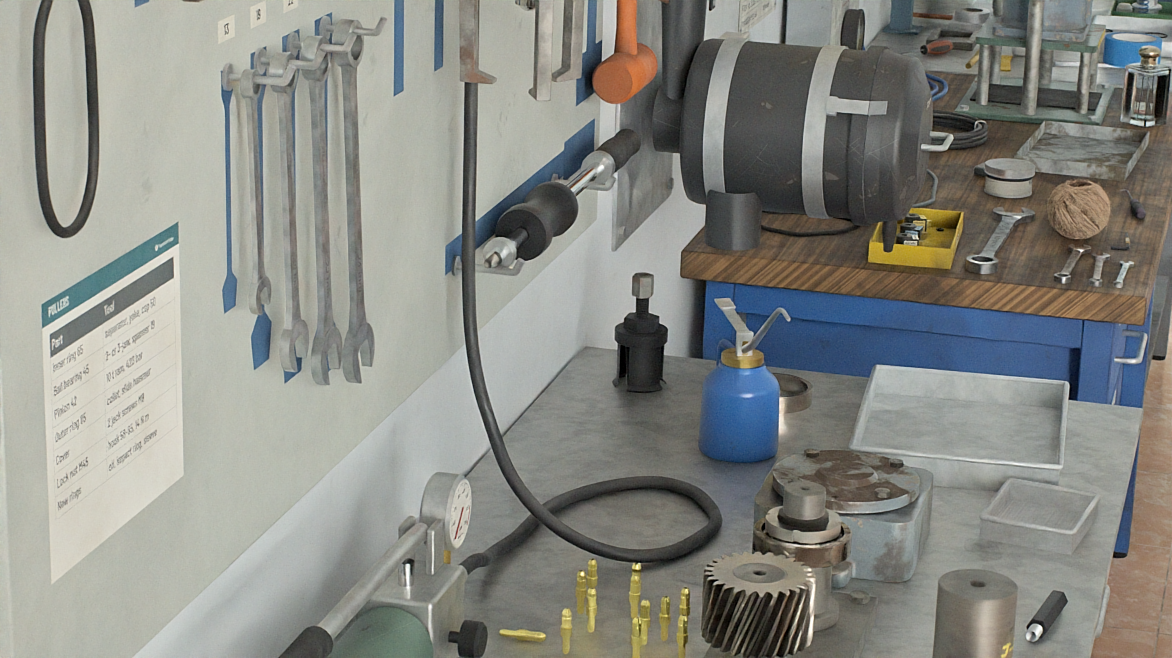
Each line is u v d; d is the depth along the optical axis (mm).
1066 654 2267
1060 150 4131
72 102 1649
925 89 3112
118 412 1766
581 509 2561
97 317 1718
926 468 2645
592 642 2264
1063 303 3408
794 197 3122
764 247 3554
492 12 2502
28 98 1591
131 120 1737
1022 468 2625
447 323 2468
